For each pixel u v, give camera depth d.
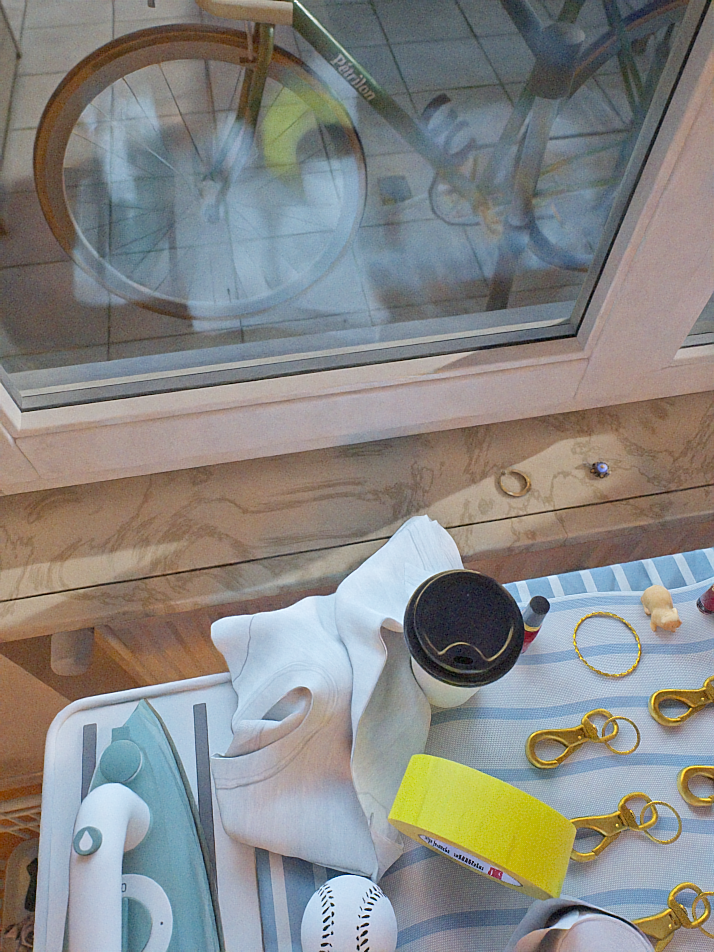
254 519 0.744
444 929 0.522
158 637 0.921
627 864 0.546
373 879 0.525
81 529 0.736
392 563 0.667
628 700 0.614
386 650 0.559
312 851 0.533
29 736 1.123
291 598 0.870
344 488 0.766
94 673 1.134
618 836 0.551
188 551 0.723
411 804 0.473
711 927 0.524
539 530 0.740
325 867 0.543
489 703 0.613
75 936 0.409
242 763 0.552
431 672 0.490
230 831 0.546
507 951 0.441
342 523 0.743
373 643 0.564
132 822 0.479
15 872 1.281
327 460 0.786
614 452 0.796
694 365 0.798
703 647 0.641
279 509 0.751
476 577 0.516
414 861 0.546
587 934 0.433
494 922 0.524
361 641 0.578
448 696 0.556
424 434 0.807
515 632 0.493
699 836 0.557
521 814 0.448
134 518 0.743
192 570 0.715
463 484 0.771
